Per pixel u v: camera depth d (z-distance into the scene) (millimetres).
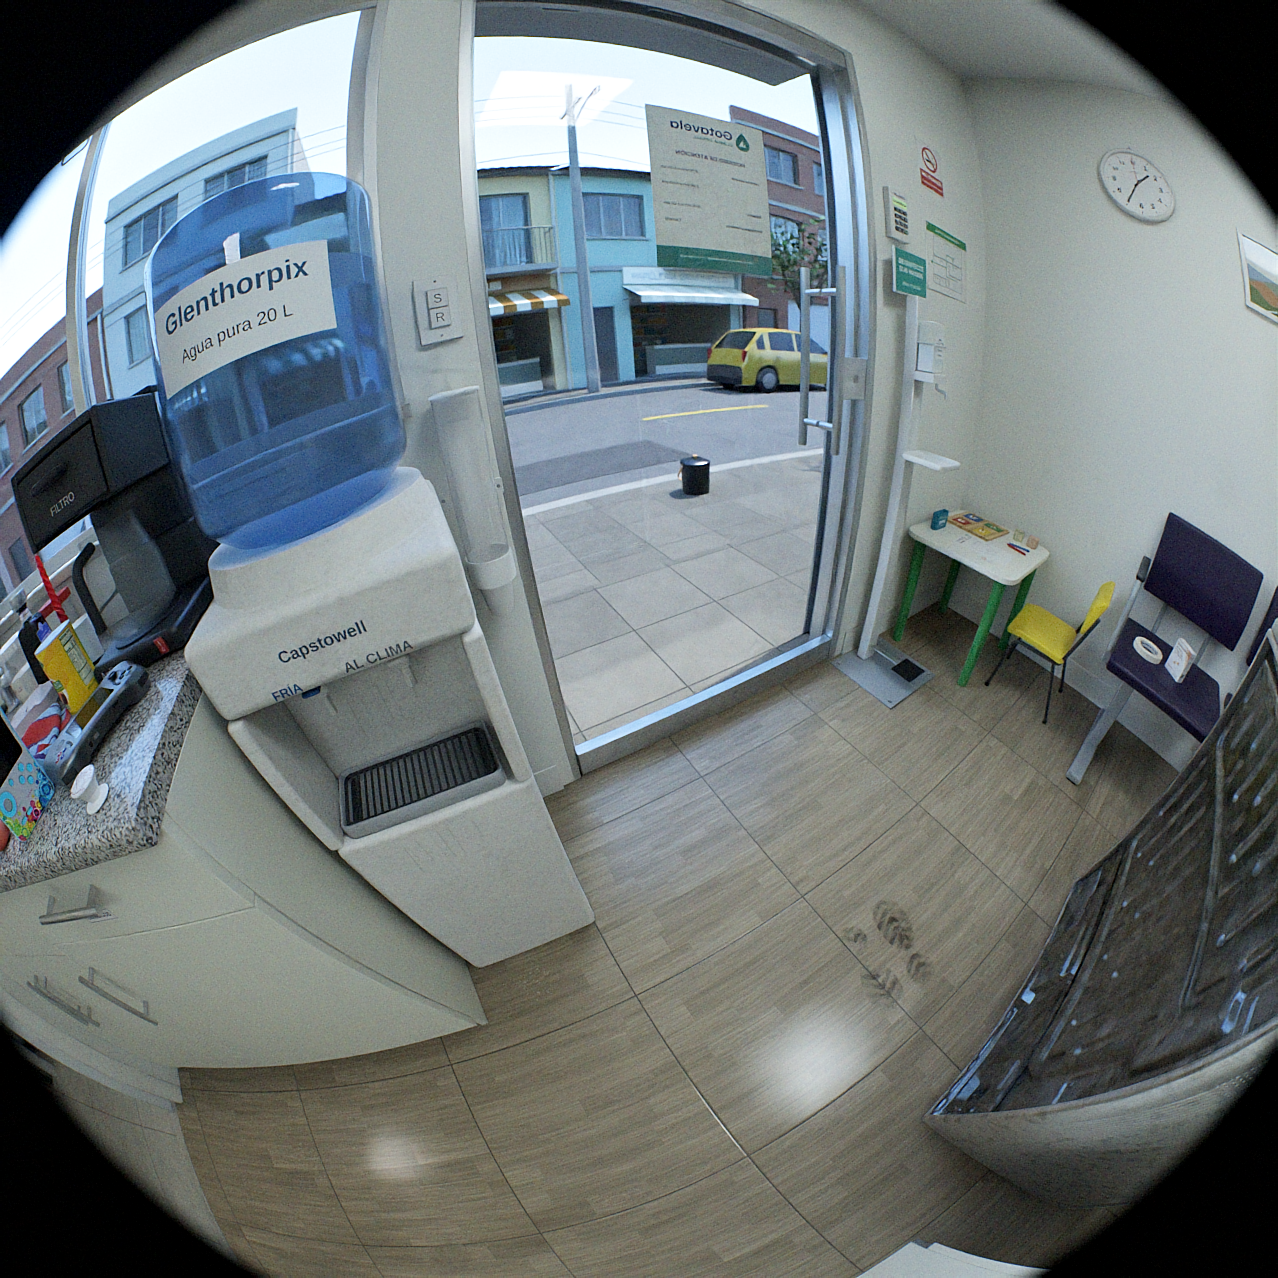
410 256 503
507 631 952
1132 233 447
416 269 520
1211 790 326
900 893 911
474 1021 668
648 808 1207
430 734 621
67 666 246
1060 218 661
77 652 266
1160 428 746
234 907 275
